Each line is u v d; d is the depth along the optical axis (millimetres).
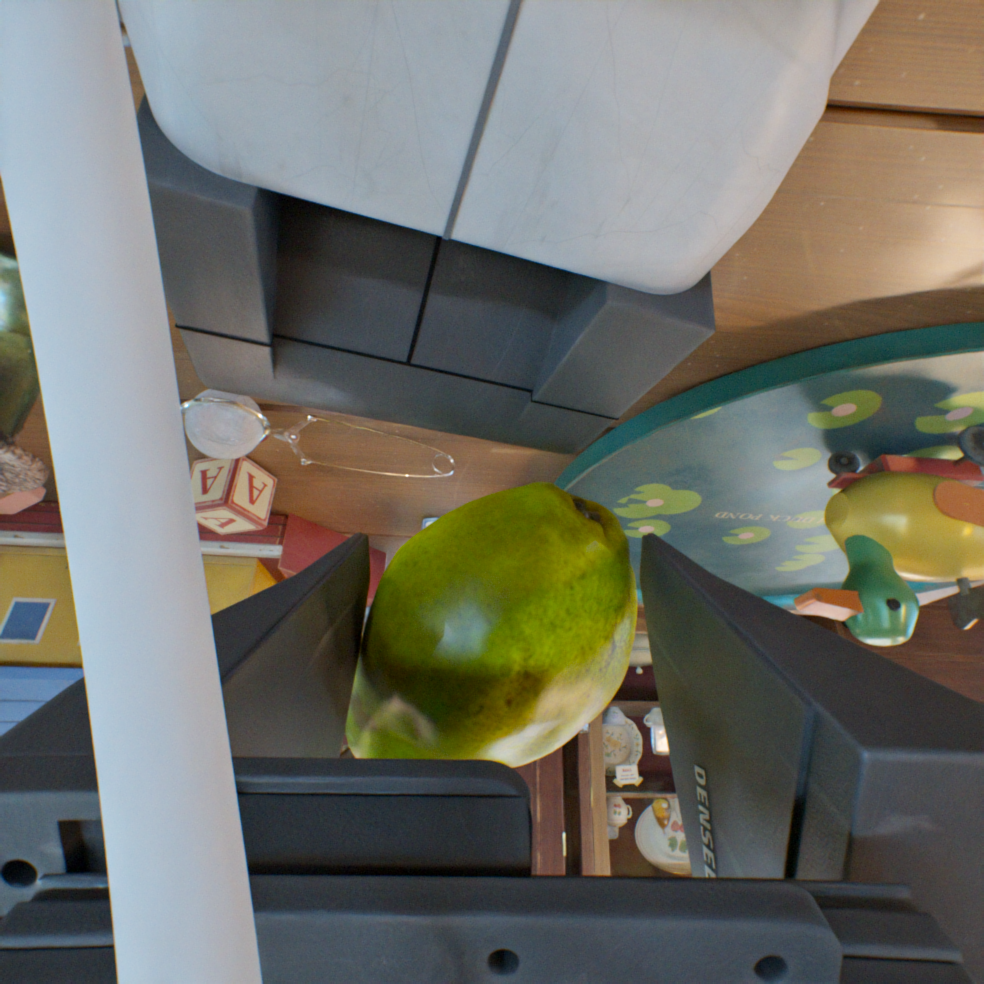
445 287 77
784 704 71
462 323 80
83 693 69
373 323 79
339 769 56
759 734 78
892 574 312
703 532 486
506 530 117
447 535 120
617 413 91
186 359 307
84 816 54
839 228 225
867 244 231
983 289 250
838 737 62
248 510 389
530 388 89
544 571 113
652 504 440
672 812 2157
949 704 66
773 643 81
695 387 313
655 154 51
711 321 70
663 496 428
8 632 439
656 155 51
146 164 54
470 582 112
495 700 110
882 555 320
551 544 115
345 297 76
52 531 458
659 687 120
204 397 308
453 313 79
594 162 52
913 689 69
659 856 2106
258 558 484
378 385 88
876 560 319
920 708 66
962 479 345
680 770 108
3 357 239
